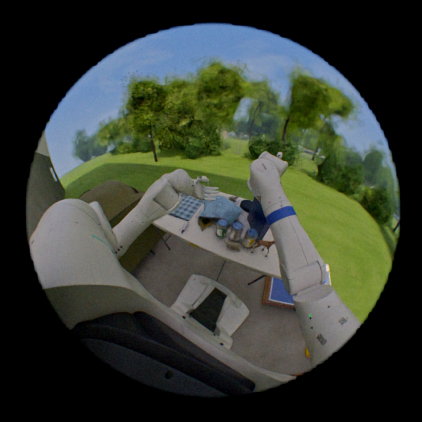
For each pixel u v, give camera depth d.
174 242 1.398
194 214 0.782
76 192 2.886
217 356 0.052
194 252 1.299
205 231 0.665
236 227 0.544
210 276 1.077
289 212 0.217
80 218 0.057
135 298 0.055
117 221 0.675
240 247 0.581
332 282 0.848
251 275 1.075
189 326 0.092
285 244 0.199
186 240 0.618
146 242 0.995
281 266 0.204
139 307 0.059
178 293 0.919
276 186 0.249
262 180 0.261
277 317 0.693
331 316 0.054
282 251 0.201
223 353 0.054
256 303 0.839
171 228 0.675
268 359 0.356
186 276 1.066
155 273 1.056
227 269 1.140
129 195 0.772
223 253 0.553
